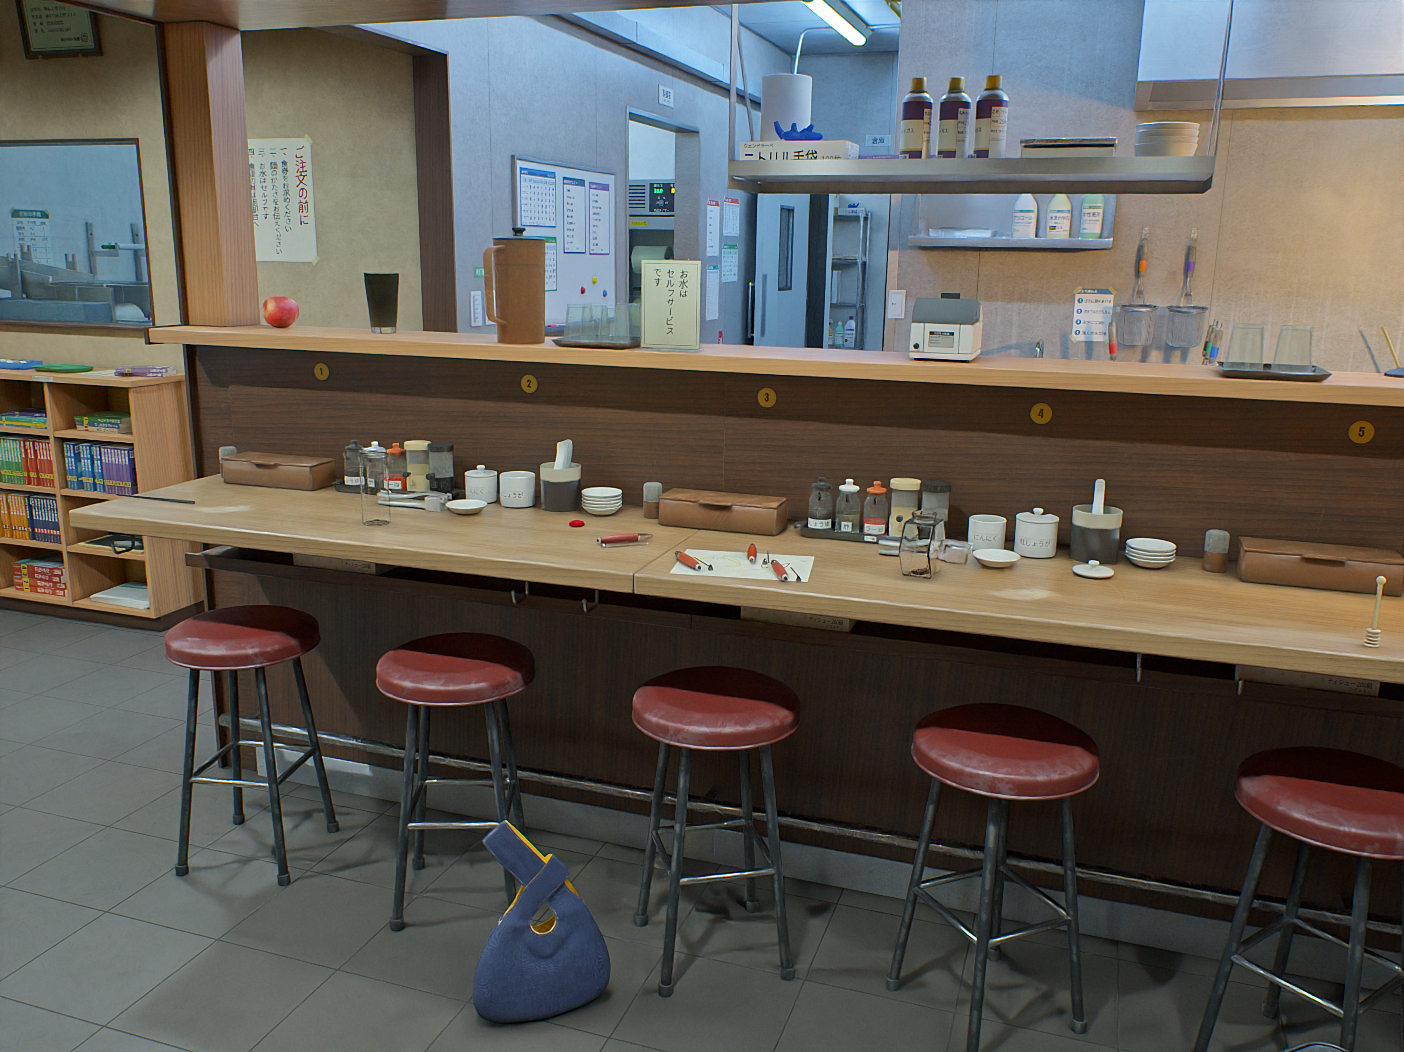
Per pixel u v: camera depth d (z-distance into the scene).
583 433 2.673
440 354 2.606
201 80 2.815
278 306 2.905
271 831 2.911
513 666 2.446
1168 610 1.948
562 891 2.198
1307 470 2.194
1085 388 2.172
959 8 4.677
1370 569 2.051
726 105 6.458
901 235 4.940
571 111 4.664
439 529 2.420
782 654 2.626
